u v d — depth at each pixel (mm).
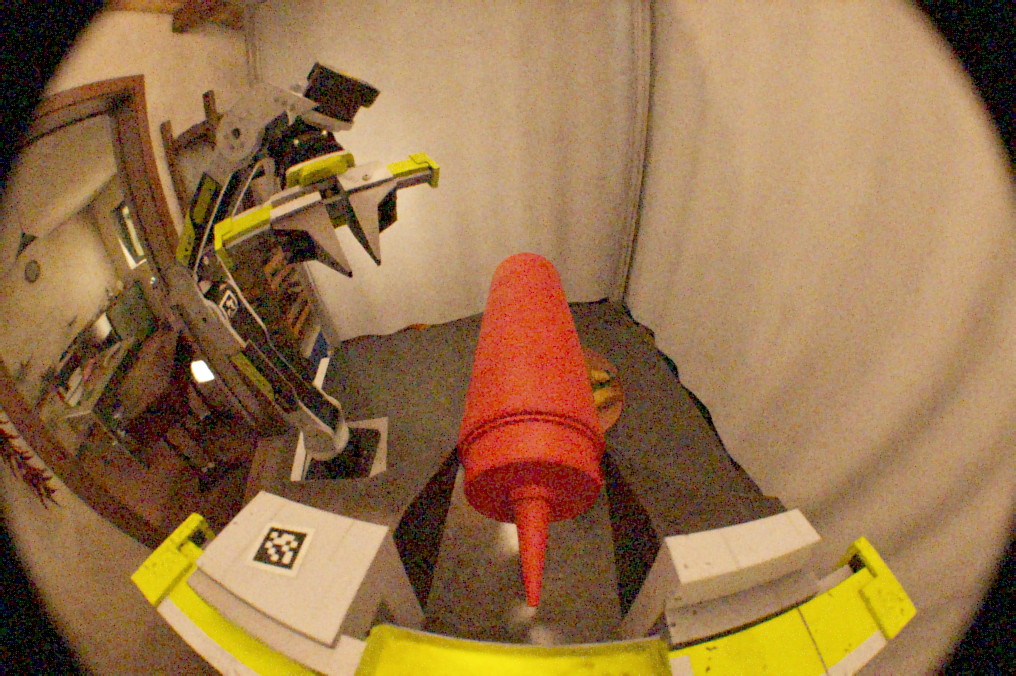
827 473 295
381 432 616
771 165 328
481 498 95
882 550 155
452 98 532
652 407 655
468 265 825
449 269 810
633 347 805
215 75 672
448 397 699
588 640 327
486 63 486
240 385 1271
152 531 439
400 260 770
